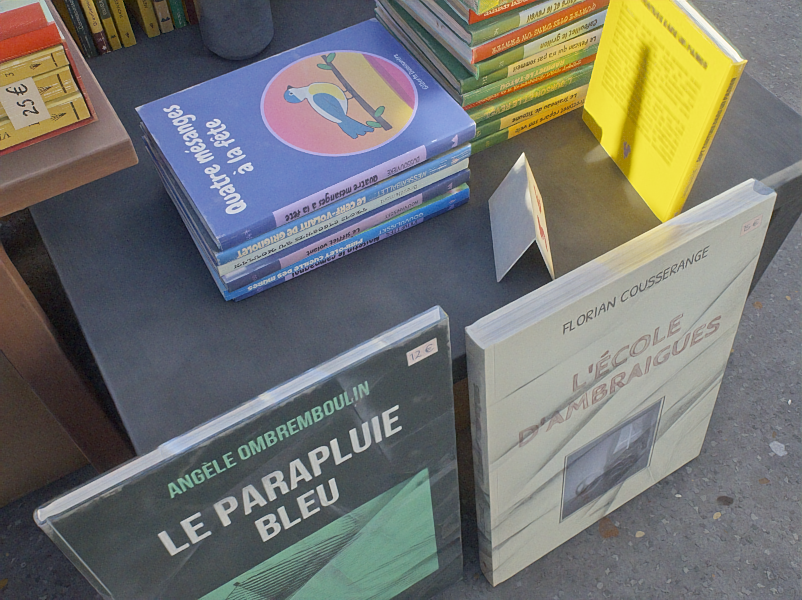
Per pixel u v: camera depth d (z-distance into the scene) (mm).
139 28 659
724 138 589
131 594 435
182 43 649
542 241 497
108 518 385
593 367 532
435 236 535
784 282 861
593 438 599
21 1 356
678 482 731
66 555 387
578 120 599
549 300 478
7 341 480
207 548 446
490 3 473
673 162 508
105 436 607
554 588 677
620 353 541
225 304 503
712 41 441
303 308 501
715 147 584
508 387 491
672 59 476
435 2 508
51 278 859
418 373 448
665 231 510
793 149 583
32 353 499
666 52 479
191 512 418
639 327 532
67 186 419
